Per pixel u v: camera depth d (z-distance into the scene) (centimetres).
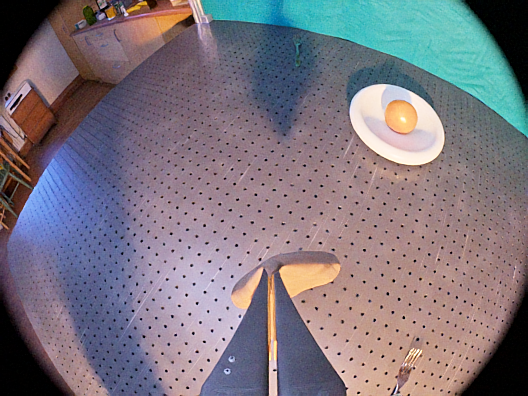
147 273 45.2
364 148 51.5
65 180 61.2
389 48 65.5
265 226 46.7
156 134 61.9
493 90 47.8
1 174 151.4
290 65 67.8
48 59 198.3
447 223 41.1
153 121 64.9
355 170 49.4
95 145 65.3
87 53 195.5
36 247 51.9
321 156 51.9
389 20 56.3
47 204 58.5
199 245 46.6
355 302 38.2
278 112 59.1
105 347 38.2
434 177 46.0
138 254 47.3
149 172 56.4
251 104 61.6
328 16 68.2
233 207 49.3
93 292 44.2
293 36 76.5
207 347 37.7
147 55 157.6
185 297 42.3
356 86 60.8
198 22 94.9
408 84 59.8
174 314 41.0
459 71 53.5
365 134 48.3
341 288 39.7
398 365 31.2
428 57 58.2
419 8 45.8
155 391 33.7
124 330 40.0
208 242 47.3
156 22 121.5
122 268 46.3
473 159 46.3
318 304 39.1
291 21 78.0
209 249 46.0
